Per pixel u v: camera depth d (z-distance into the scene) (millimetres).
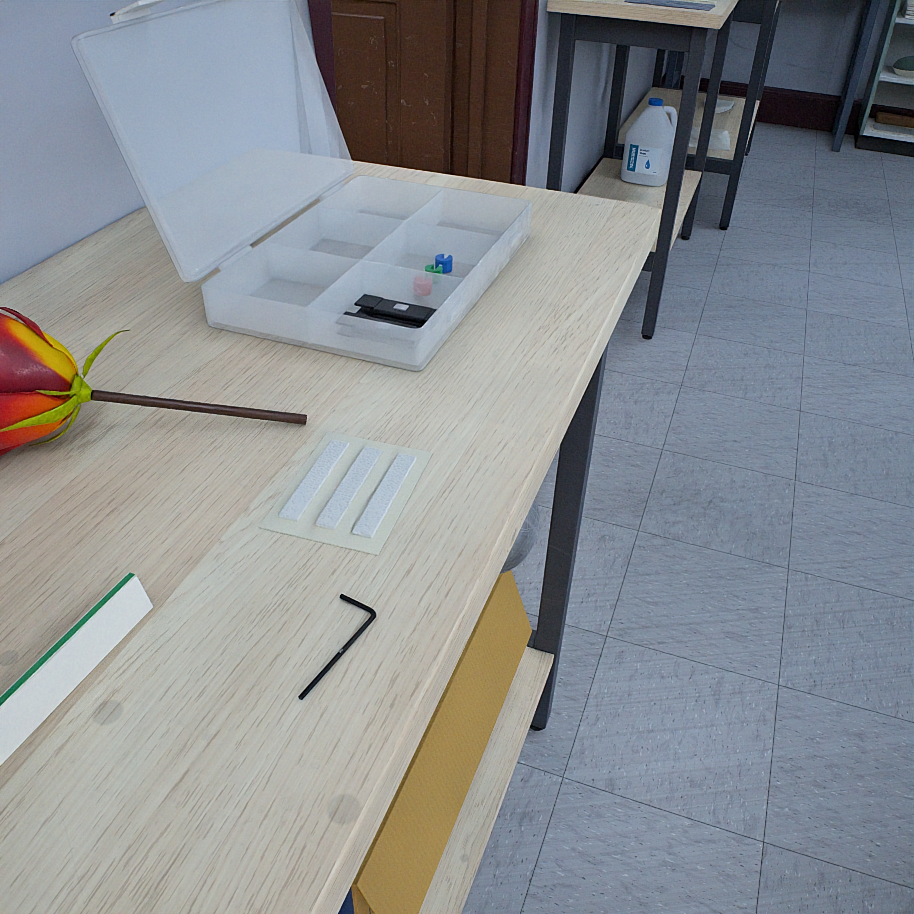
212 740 352
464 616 415
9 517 460
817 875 1158
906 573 1652
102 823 320
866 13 3811
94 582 423
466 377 589
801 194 3418
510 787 1263
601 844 1193
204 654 389
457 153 2075
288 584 426
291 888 303
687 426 2044
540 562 1655
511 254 760
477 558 445
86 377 578
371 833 343
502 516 472
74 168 745
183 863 309
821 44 4009
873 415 2107
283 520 464
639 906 1122
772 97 4210
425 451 518
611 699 1397
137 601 401
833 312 2562
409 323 634
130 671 379
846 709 1388
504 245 776
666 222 2174
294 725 360
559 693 1405
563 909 1117
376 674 383
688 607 1568
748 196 3373
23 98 673
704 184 3470
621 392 2159
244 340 623
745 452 1965
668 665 1457
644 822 1221
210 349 612
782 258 2881
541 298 691
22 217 703
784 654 1481
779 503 1818
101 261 730
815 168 3705
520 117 1989
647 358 2302
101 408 548
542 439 532
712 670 1450
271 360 601
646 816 1229
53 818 321
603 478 1873
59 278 701
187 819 323
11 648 387
